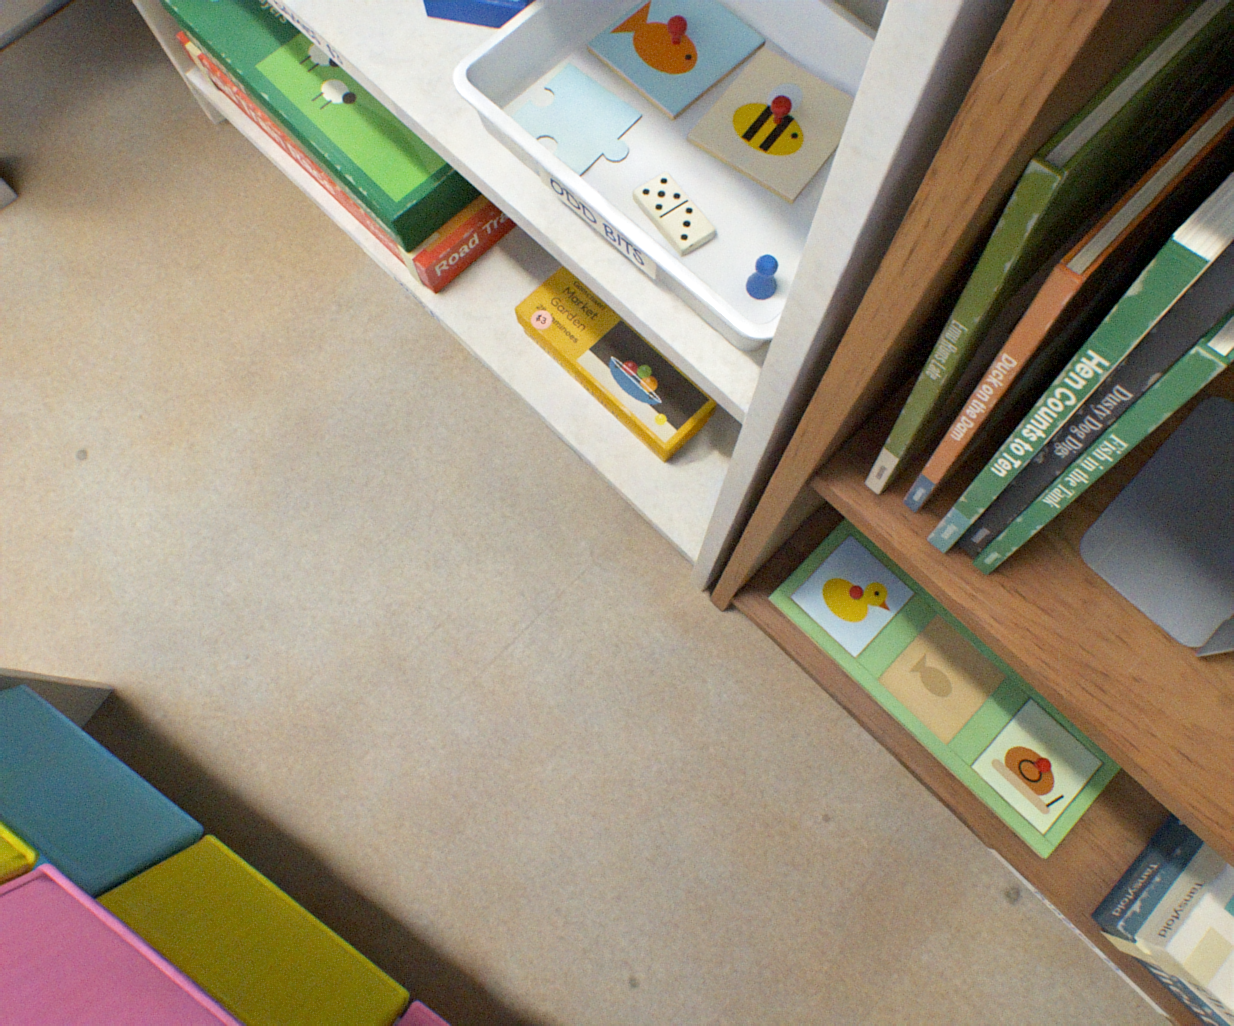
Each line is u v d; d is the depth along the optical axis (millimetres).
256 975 565
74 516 871
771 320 432
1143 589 431
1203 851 646
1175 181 264
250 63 793
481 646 829
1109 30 184
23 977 409
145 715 816
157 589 849
